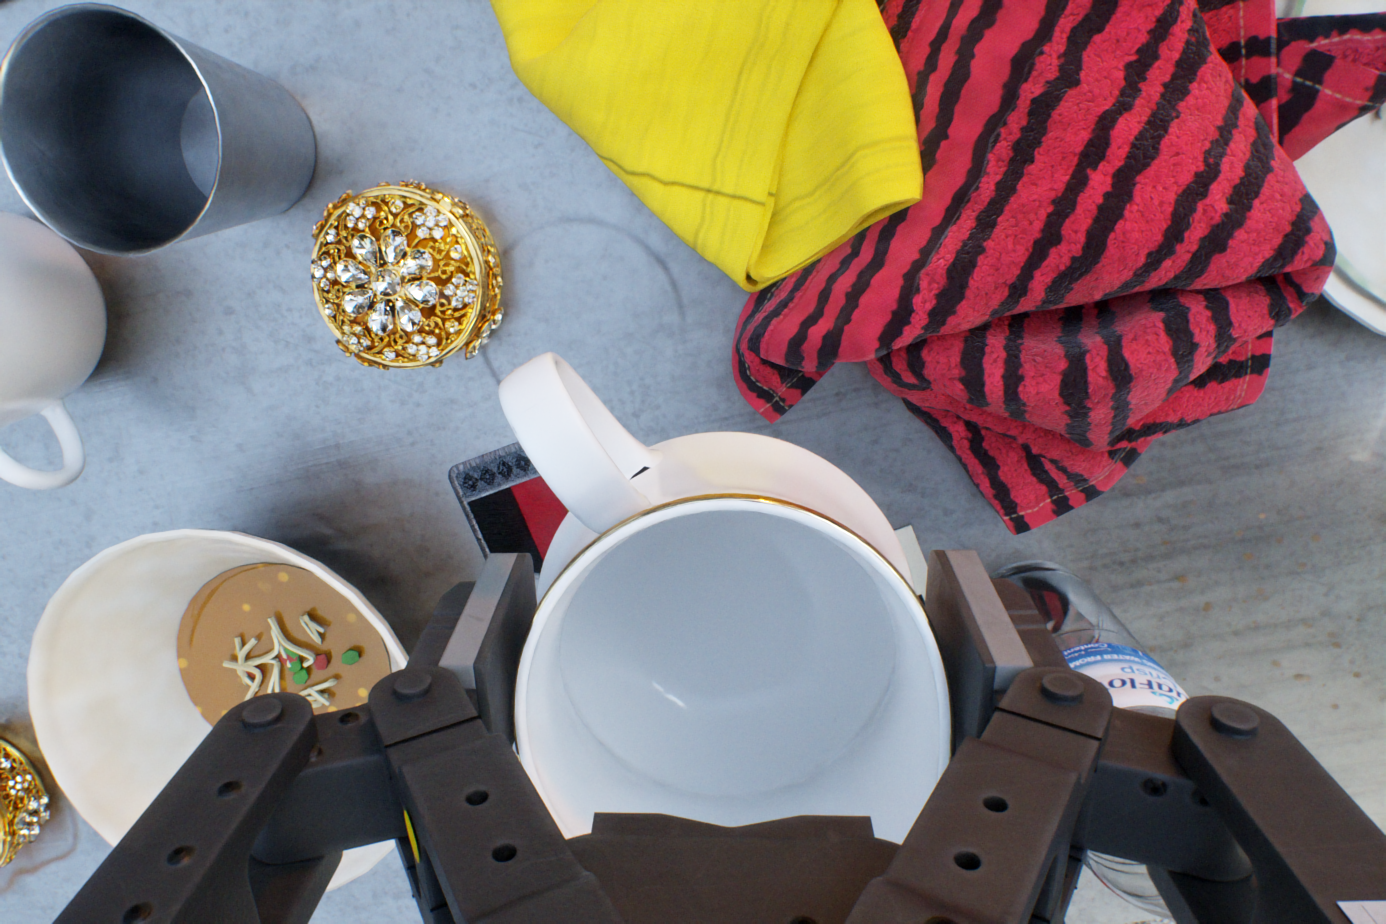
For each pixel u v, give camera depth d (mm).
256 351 389
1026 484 362
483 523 400
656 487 184
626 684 226
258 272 380
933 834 96
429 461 395
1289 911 97
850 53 318
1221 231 280
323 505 405
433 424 391
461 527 402
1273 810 104
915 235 311
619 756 216
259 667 408
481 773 107
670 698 228
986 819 98
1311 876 96
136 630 392
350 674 406
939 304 305
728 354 371
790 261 347
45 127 303
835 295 328
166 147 358
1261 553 373
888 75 315
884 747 173
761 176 339
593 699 220
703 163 337
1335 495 364
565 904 87
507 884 93
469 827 100
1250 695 389
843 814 173
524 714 152
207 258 381
